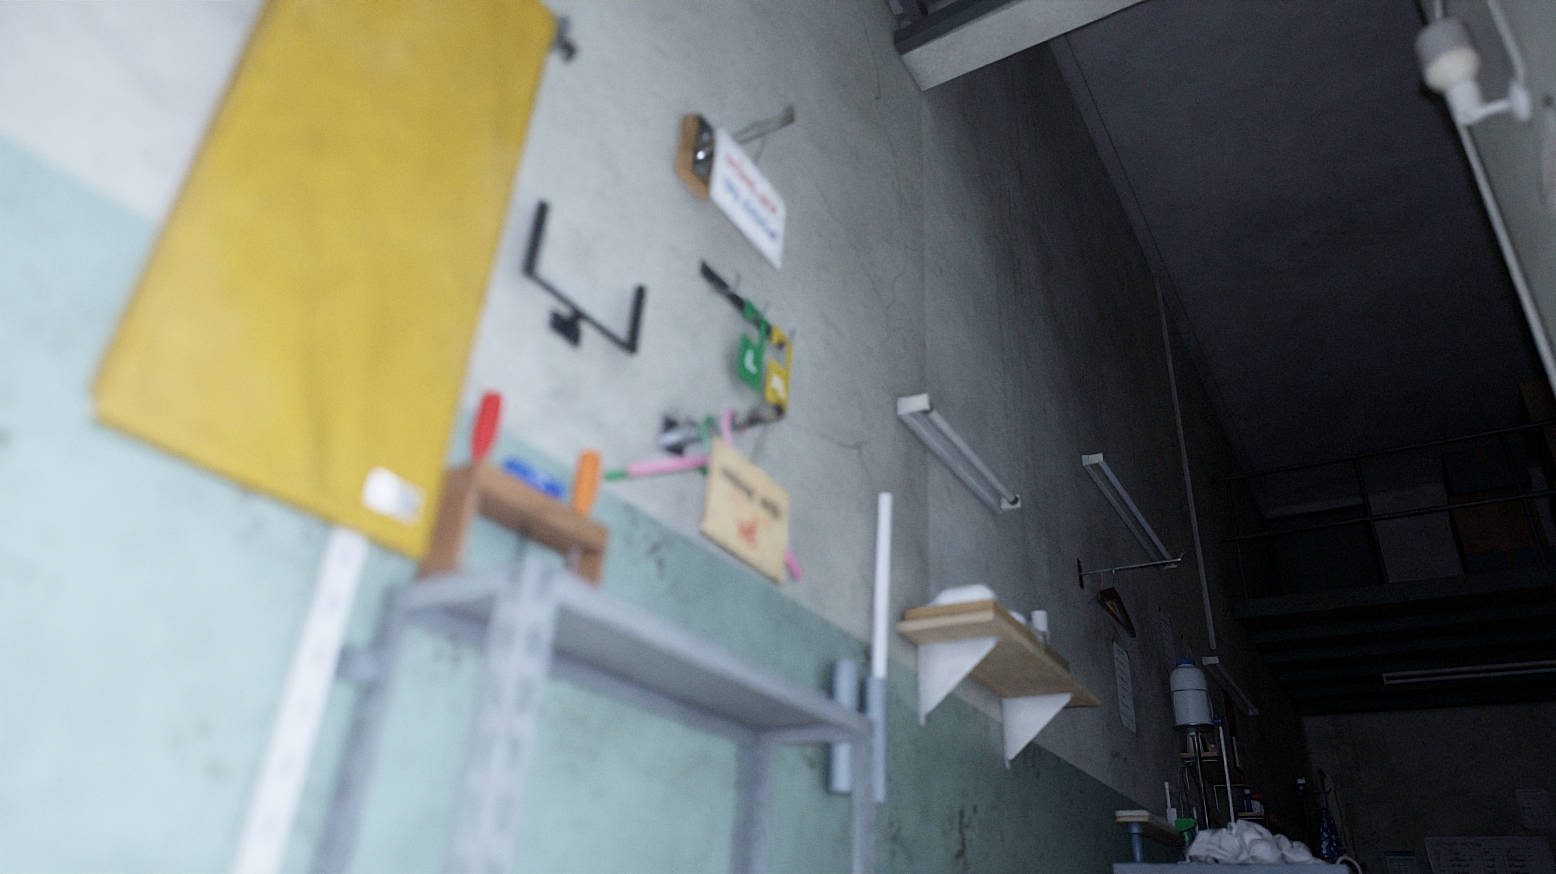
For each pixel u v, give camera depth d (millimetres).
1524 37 1457
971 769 2225
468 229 1004
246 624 885
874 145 2534
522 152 1099
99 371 732
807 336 1973
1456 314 6931
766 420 1414
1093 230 5020
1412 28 4920
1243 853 2804
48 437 782
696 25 1848
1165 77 5270
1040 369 3509
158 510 841
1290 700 8459
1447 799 8098
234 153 795
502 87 1095
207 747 835
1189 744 4203
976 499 2636
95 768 762
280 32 857
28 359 781
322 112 878
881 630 1877
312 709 907
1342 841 6950
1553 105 1395
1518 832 7772
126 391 686
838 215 2237
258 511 917
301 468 788
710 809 1396
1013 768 2452
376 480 847
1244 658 6516
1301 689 8056
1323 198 6000
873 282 2333
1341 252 6425
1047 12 2721
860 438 2087
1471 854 7858
